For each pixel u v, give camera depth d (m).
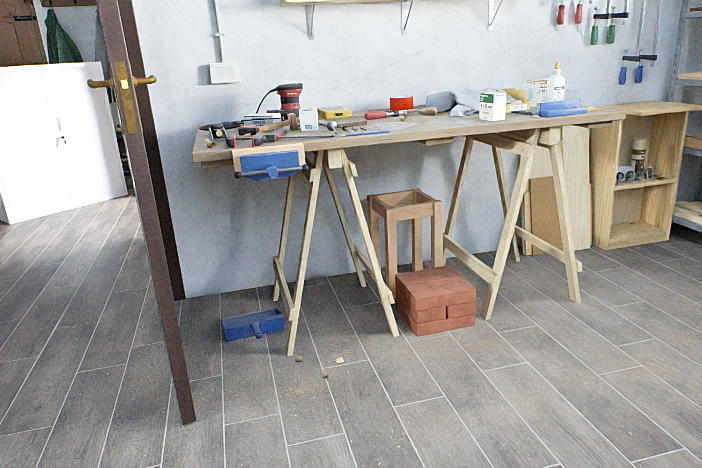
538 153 2.657
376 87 2.379
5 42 4.843
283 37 2.216
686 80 2.592
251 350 2.004
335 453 1.472
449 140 1.788
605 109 1.958
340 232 2.558
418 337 2.026
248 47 2.194
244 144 1.663
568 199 2.687
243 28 2.167
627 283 2.361
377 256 2.504
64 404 1.752
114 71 1.259
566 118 1.840
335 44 2.277
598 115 1.867
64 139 3.961
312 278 2.598
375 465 1.422
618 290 2.303
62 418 1.684
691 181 2.995
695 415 1.537
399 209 2.226
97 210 4.005
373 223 2.444
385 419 1.594
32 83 3.734
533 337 1.982
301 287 1.875
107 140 4.209
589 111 1.932
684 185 2.992
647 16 2.599
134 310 2.378
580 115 1.852
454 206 2.464
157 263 1.433
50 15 4.767
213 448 1.517
